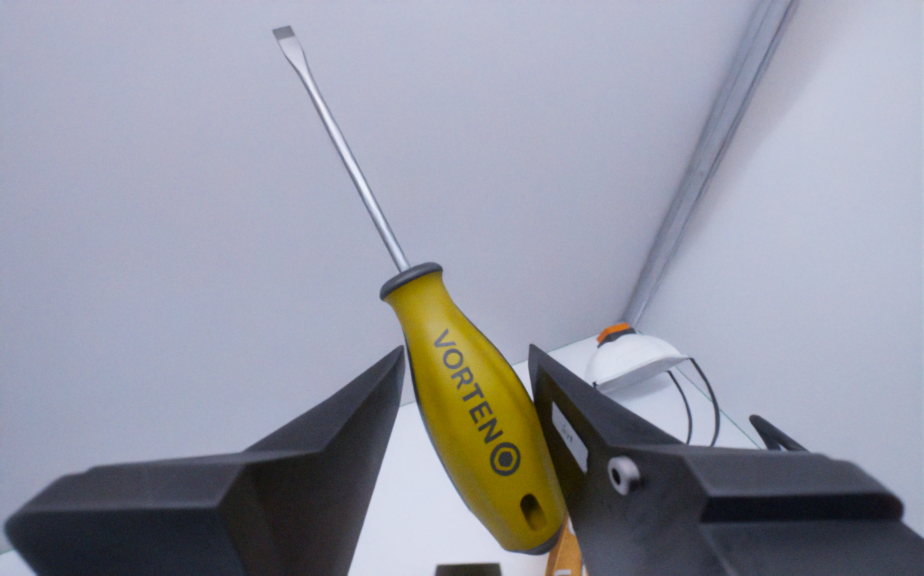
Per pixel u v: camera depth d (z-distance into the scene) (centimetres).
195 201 20.8
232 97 18.4
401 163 24.3
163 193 19.9
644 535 5.8
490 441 9.9
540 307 42.5
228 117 18.9
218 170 20.2
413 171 25.0
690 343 45.1
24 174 17.1
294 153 21.3
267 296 26.7
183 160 19.3
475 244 31.8
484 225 30.8
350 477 8.0
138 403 28.1
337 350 33.3
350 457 7.9
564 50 23.9
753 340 37.2
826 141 27.5
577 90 26.2
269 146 20.5
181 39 16.4
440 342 10.7
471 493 10.1
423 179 25.7
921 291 24.8
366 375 9.8
